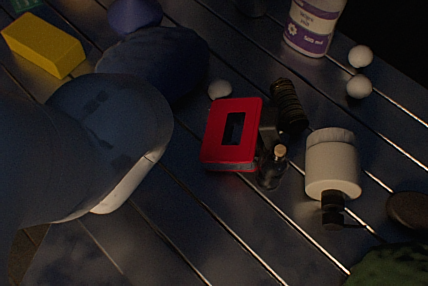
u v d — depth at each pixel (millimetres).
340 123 680
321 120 682
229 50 756
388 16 1856
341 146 564
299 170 635
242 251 566
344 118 685
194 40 717
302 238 578
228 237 576
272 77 726
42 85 704
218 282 544
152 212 592
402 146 660
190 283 543
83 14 794
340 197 553
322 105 697
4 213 170
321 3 702
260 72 731
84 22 783
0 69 720
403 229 584
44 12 795
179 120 676
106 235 573
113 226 580
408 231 579
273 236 578
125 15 755
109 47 752
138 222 584
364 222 593
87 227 578
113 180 300
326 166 554
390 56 1729
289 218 593
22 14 790
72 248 644
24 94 693
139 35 723
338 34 784
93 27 777
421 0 1914
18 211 182
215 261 558
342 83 723
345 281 512
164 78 660
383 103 703
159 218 588
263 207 600
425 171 638
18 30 707
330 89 716
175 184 615
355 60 716
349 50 764
